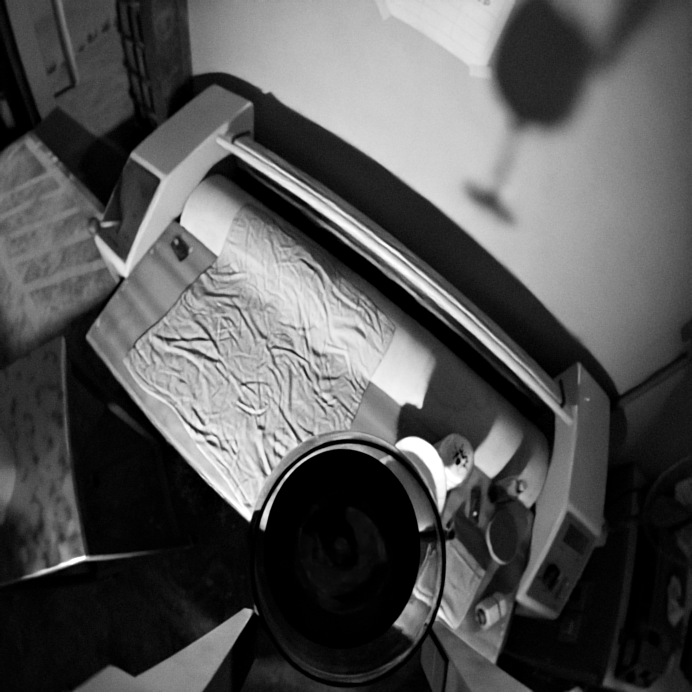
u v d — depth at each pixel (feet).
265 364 1.915
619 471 2.678
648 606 1.738
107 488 3.864
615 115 1.157
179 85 2.808
